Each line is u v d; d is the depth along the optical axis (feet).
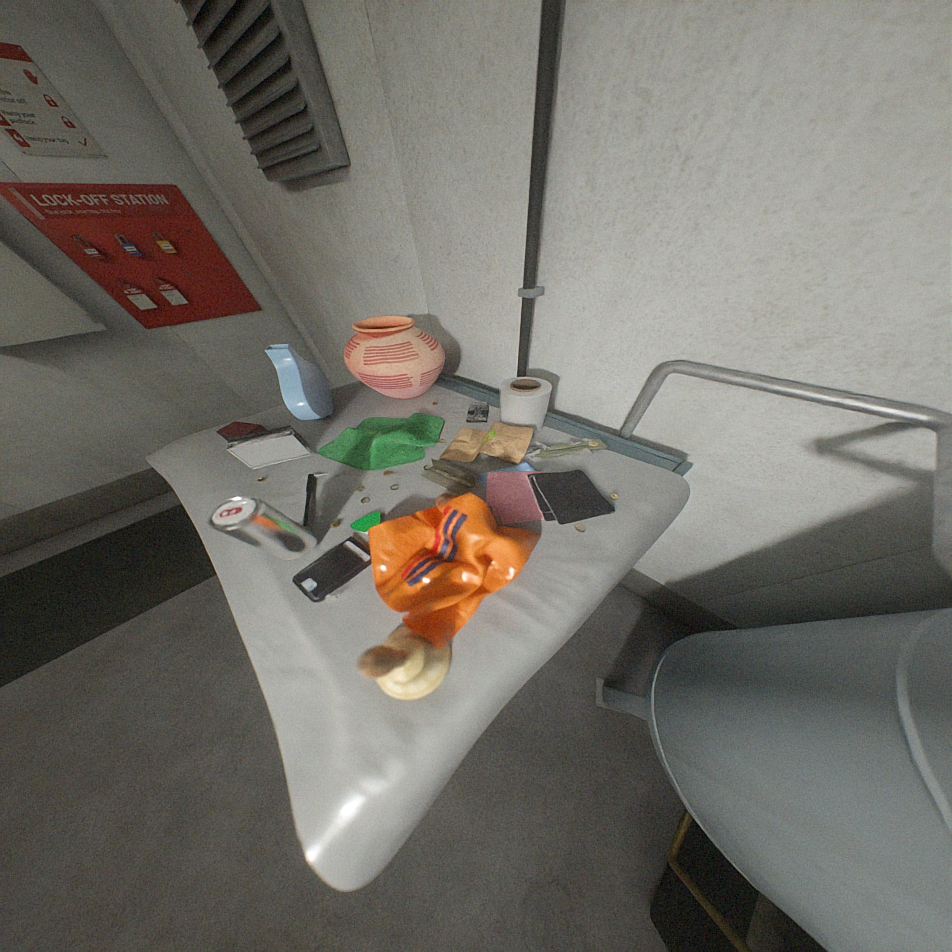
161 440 5.319
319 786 0.832
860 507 1.557
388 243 2.466
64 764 2.922
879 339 1.126
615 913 2.186
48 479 4.672
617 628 3.676
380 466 1.872
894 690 0.908
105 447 4.877
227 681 3.406
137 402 4.783
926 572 1.567
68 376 4.138
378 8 1.421
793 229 1.079
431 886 2.305
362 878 0.786
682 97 1.038
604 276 1.587
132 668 3.547
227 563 1.461
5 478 4.361
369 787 0.817
